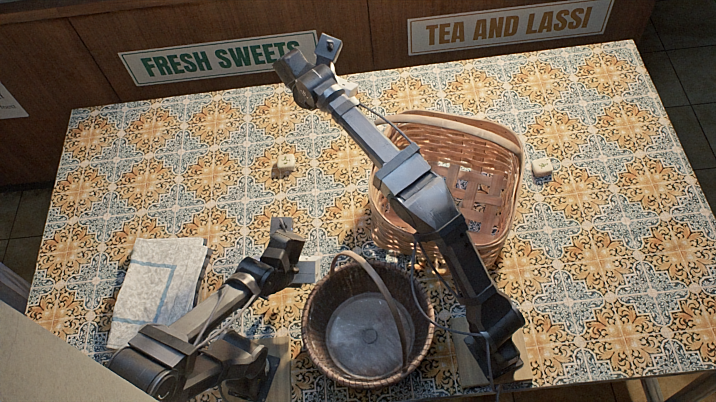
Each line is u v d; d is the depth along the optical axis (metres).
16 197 2.474
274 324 1.261
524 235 1.314
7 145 2.199
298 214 1.398
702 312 1.188
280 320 1.264
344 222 1.375
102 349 1.269
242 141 1.530
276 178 1.459
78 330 1.297
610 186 1.358
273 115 1.566
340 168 1.456
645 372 1.138
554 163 1.405
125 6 1.684
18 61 1.859
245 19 1.773
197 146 1.535
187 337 0.856
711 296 1.203
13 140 2.177
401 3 1.757
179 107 1.613
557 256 1.280
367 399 1.162
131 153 1.544
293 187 1.440
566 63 1.563
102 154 1.552
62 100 2.017
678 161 1.375
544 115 1.481
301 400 1.173
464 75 1.575
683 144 2.298
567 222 1.321
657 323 1.185
